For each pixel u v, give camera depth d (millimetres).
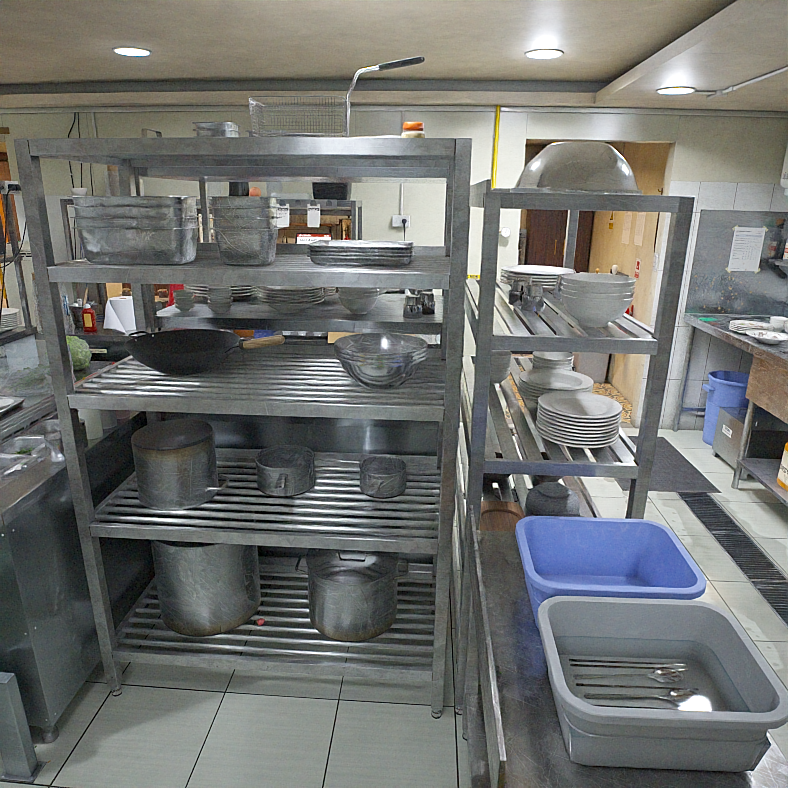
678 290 1501
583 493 2286
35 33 2788
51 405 2442
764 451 3627
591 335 1587
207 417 2303
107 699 2013
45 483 1715
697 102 3581
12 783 1704
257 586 2159
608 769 977
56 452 1825
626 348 1556
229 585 2012
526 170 1622
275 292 2193
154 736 1877
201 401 1658
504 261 4230
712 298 4216
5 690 1618
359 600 1968
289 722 1941
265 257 1612
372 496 2001
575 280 1633
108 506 1923
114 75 3775
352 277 1524
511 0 2299
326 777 1753
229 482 2103
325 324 2170
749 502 3427
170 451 1843
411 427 2262
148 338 2002
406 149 1421
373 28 2714
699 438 4370
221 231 1578
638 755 963
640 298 4940
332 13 2498
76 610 1894
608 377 5753
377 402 1683
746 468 3435
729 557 2887
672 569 1356
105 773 1747
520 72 3589
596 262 6283
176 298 2260
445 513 1718
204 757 1809
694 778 960
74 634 1885
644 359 4402
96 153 1467
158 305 4184
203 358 1805
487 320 1556
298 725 1931
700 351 4340
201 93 3872
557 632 1178
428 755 1830
